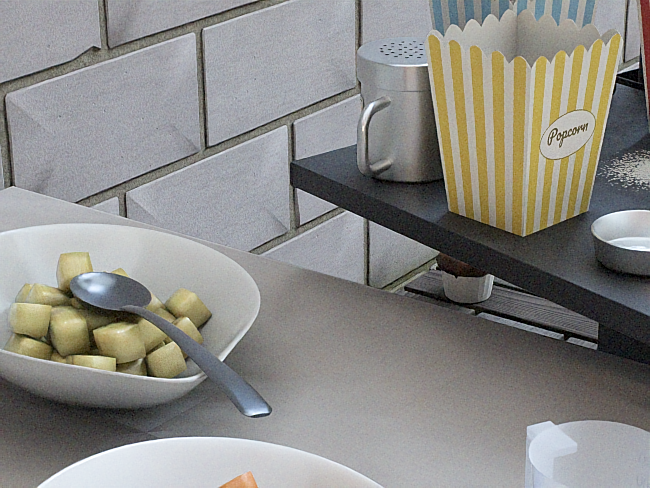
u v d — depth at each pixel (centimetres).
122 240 96.0
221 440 71.9
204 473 71.3
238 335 82.2
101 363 82.5
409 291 176.9
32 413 85.8
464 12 99.1
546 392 87.0
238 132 155.2
